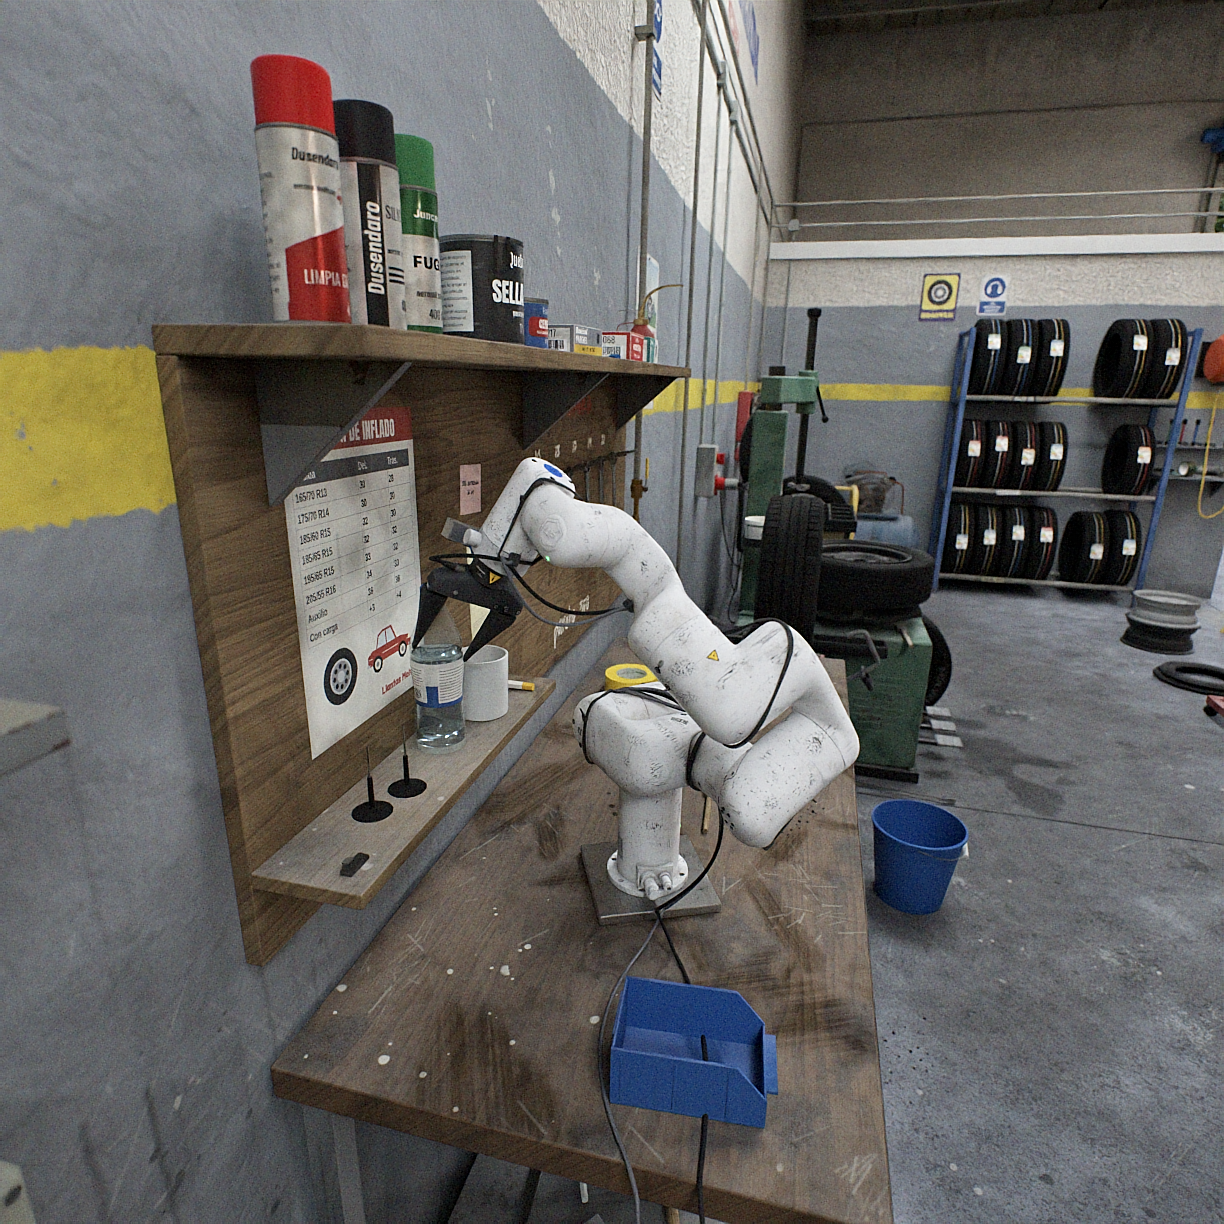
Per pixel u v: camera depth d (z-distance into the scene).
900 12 7.969
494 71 1.196
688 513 3.567
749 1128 0.801
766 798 0.794
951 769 3.366
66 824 0.599
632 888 1.137
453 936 1.068
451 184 1.097
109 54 0.574
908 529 6.188
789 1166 0.763
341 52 0.834
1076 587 6.012
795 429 6.694
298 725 0.836
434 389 1.060
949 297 6.111
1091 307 5.892
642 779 0.941
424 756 1.030
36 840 0.576
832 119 9.179
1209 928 2.399
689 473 3.484
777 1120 0.811
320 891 0.762
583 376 1.338
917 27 8.719
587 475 1.711
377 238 0.720
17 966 0.571
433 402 1.061
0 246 0.511
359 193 0.704
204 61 0.658
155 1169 0.723
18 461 0.536
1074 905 2.493
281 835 0.825
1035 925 2.397
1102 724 3.852
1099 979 2.182
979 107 8.784
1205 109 8.286
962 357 6.210
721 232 3.750
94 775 0.619
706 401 3.795
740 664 0.772
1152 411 5.900
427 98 1.013
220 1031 0.793
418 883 1.205
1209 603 6.111
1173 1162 1.667
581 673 2.020
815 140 9.285
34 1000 0.587
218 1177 0.811
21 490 0.540
